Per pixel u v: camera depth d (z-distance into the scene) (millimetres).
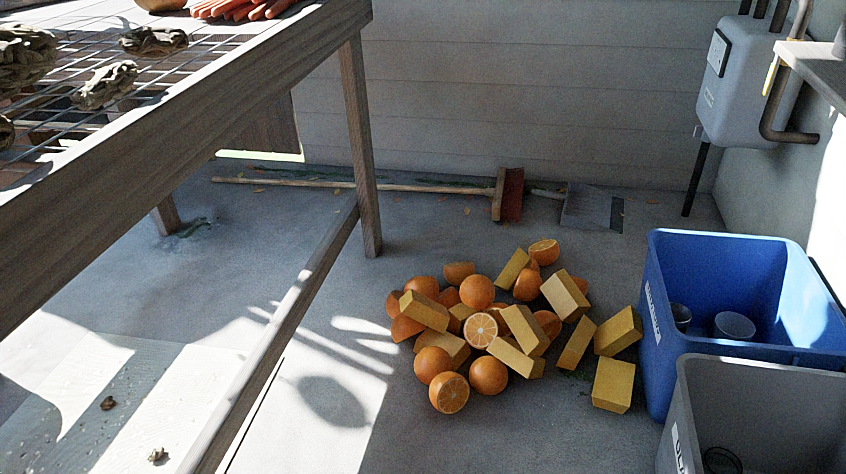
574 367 1345
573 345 1320
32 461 1192
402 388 1332
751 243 1282
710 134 1425
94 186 570
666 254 1344
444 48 1924
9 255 481
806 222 1289
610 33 1770
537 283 1520
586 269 1684
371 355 1426
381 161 2267
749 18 1385
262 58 886
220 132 790
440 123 2103
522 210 1978
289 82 989
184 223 1996
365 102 1515
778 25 1255
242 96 839
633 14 1723
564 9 1760
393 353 1428
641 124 1926
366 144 1560
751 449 1075
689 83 1807
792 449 1049
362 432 1233
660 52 1773
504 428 1227
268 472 1158
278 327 1209
